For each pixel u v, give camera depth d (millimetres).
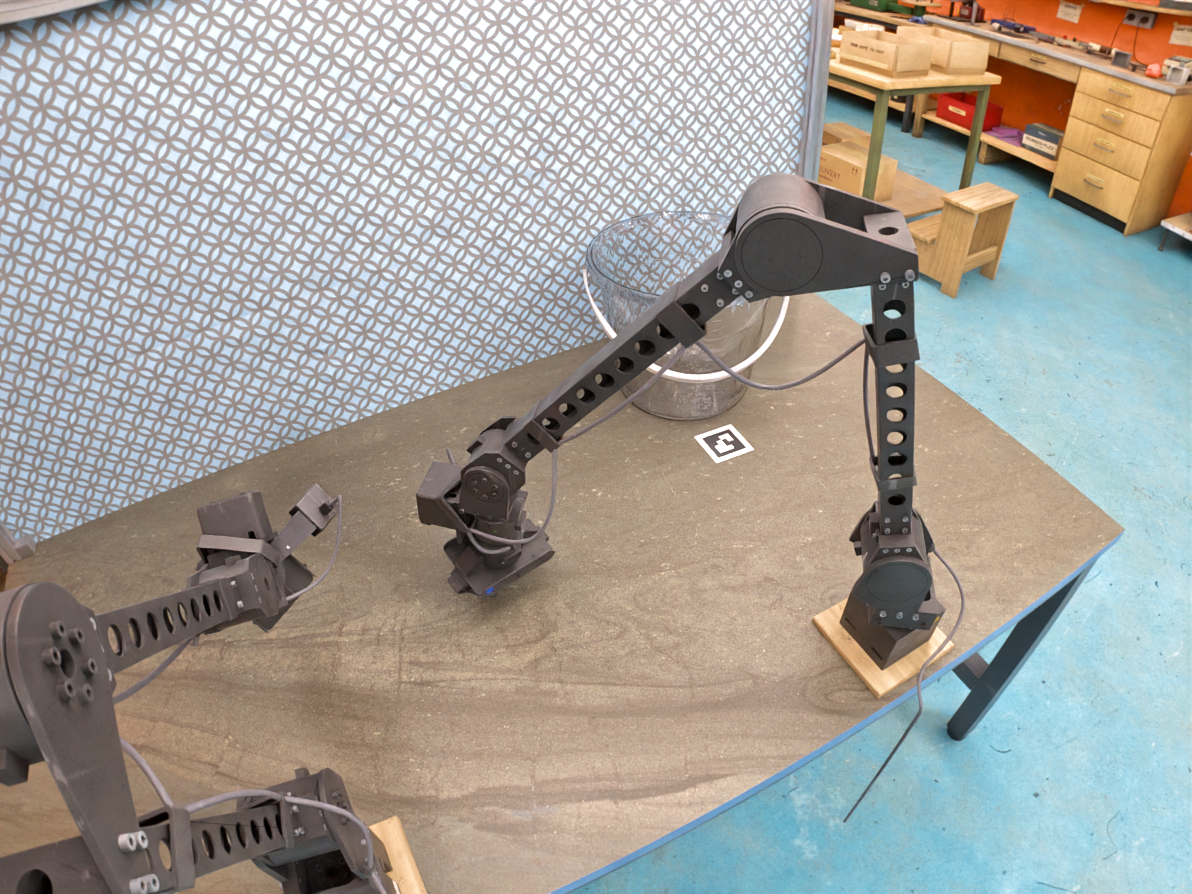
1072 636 1564
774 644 841
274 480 1102
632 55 1017
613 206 1180
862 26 3019
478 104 964
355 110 887
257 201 899
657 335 589
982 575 893
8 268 761
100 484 1024
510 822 694
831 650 828
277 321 1025
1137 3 3019
